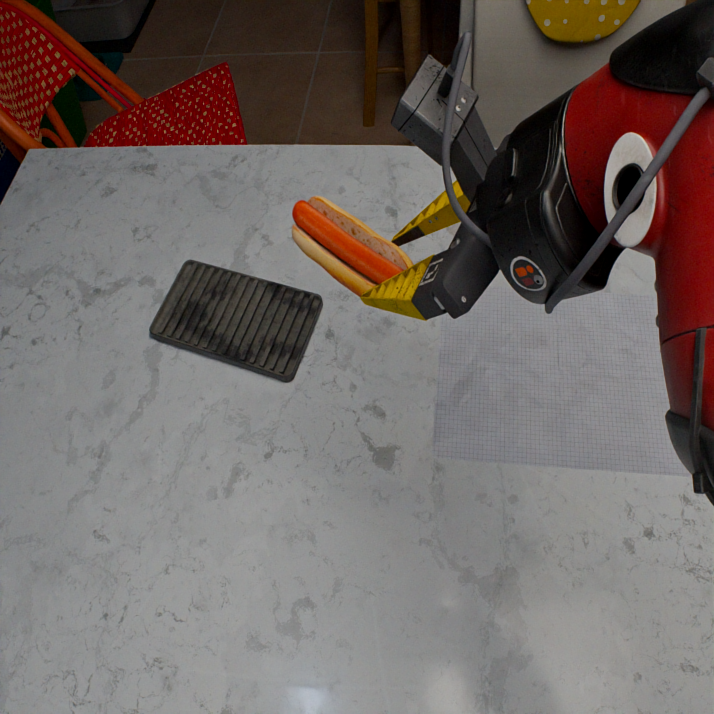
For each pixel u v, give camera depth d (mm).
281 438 804
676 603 653
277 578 718
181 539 753
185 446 813
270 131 2338
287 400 830
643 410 765
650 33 323
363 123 2283
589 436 757
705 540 680
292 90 2443
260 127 2356
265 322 891
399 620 681
